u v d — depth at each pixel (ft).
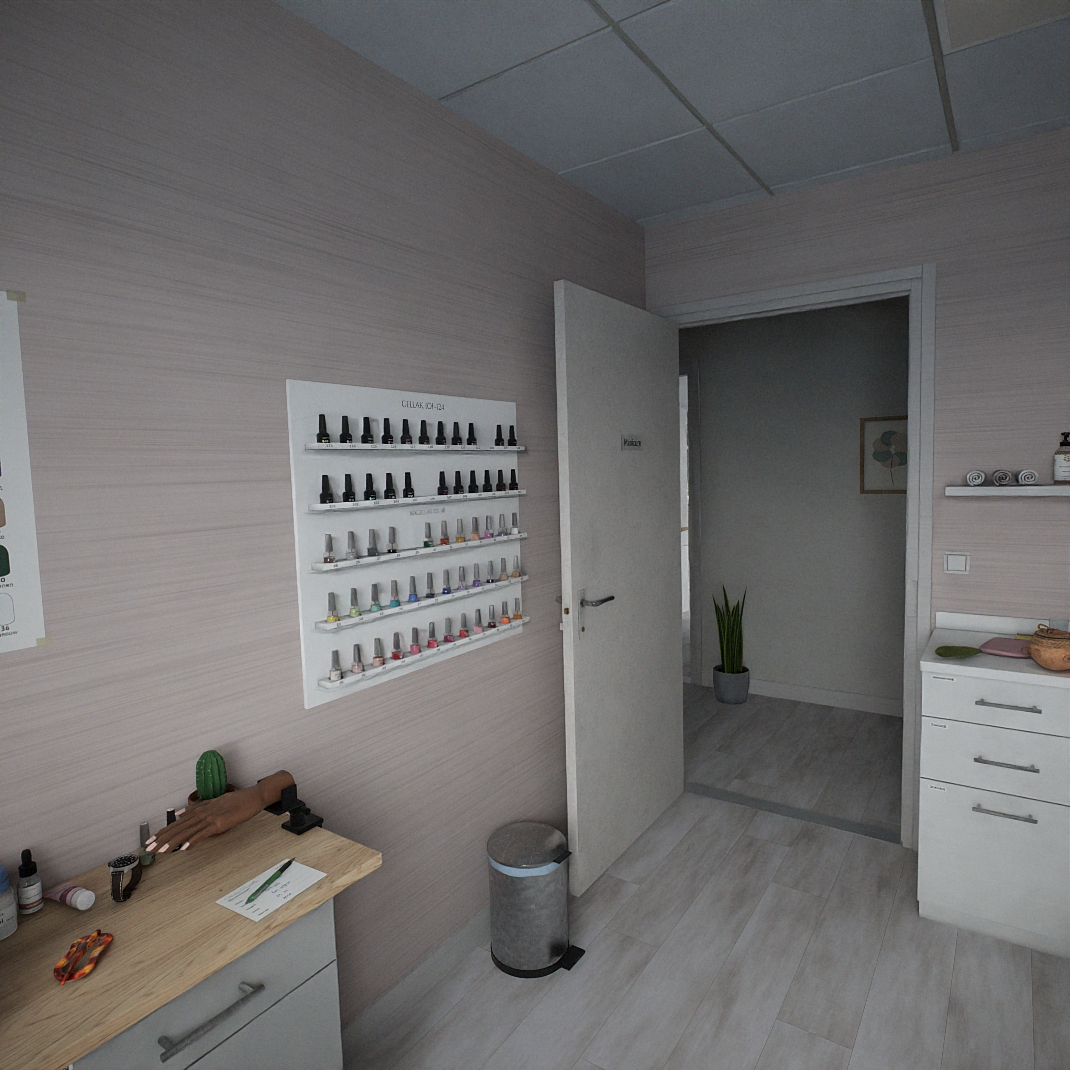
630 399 8.726
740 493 14.727
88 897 3.717
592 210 8.876
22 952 3.398
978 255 7.856
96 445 4.142
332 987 4.064
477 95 6.400
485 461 7.136
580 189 8.624
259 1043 3.667
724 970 6.763
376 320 5.934
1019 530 7.856
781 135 7.357
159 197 4.409
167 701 4.528
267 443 5.096
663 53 5.822
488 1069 5.714
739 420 14.609
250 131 4.920
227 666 4.873
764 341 14.182
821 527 13.858
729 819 9.655
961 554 8.173
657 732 9.627
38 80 3.842
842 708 13.841
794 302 9.025
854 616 13.645
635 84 6.290
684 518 25.123
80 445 4.070
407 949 6.411
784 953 6.970
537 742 8.112
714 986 6.557
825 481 13.743
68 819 4.057
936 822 7.104
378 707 6.053
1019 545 7.868
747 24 5.460
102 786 4.209
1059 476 7.334
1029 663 6.781
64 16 3.937
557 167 7.995
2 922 3.483
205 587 4.727
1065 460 7.285
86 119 4.048
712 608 15.291
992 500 7.980
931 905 7.386
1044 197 7.473
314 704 5.445
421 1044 5.986
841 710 13.732
